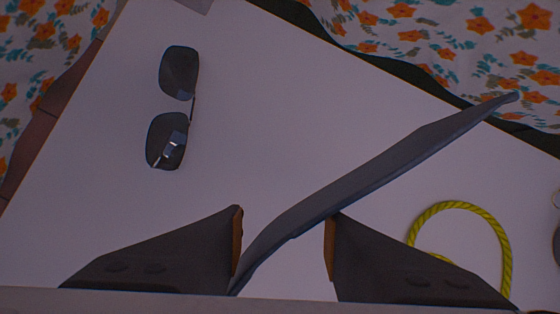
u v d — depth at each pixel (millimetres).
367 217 379
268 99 383
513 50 299
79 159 359
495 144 401
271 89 384
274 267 364
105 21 371
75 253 349
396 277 71
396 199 384
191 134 371
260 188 372
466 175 394
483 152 398
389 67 666
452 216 387
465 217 388
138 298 53
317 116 386
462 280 69
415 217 383
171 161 356
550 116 370
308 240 370
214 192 367
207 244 89
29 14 282
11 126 338
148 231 357
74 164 358
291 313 51
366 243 93
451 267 77
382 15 321
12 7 265
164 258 76
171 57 365
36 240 347
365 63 397
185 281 68
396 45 369
